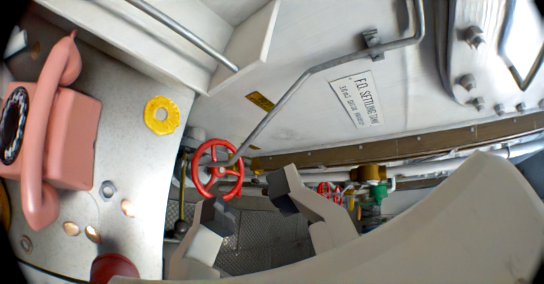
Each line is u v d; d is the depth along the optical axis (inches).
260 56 3.91
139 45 3.51
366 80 9.25
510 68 2.68
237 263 49.43
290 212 2.90
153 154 9.88
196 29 5.26
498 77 3.78
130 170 8.32
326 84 10.39
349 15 5.65
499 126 7.23
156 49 4.00
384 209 48.27
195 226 2.67
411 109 11.07
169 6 4.21
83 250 4.09
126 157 8.21
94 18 2.05
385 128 14.75
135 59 7.96
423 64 6.85
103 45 6.07
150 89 9.99
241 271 49.75
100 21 2.25
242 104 13.77
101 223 5.82
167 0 4.10
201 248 2.55
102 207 6.18
